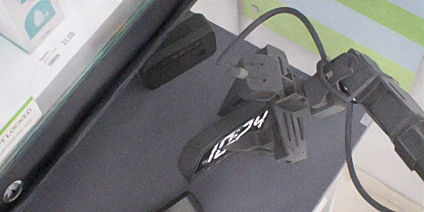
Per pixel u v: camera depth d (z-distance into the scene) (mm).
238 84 766
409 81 1340
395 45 1278
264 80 762
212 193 975
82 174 1005
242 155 1000
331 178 971
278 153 817
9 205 634
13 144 595
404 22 1207
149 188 986
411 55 1269
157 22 710
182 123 1033
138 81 1075
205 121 1032
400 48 1275
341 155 987
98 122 1046
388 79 764
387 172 1761
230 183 980
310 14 1379
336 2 1291
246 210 958
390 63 1334
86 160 1016
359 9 1262
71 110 648
